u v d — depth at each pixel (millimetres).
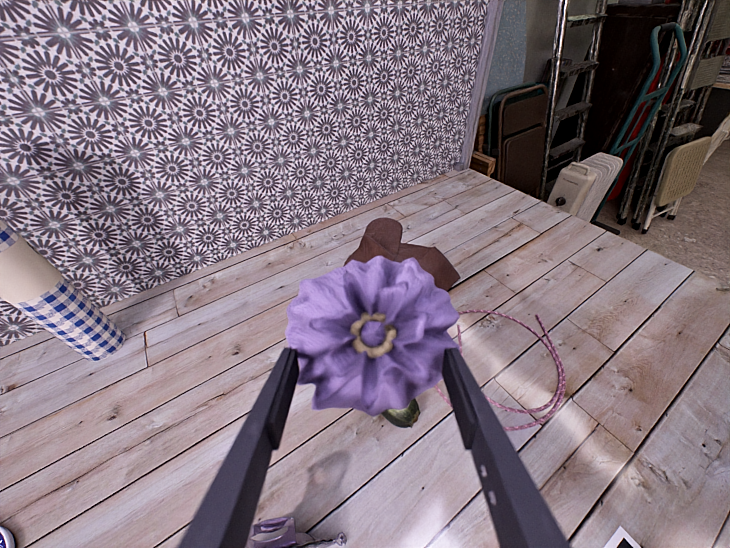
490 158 1202
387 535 271
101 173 392
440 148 725
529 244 562
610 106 1924
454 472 304
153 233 468
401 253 551
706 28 1481
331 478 305
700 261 1777
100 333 400
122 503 296
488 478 78
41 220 384
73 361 416
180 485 305
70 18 308
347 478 304
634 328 420
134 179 415
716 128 1807
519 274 506
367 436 332
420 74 578
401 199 699
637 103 1423
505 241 571
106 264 455
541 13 1683
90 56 330
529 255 540
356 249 565
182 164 438
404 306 110
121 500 298
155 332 447
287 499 294
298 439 333
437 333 123
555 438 323
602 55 1872
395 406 122
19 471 320
